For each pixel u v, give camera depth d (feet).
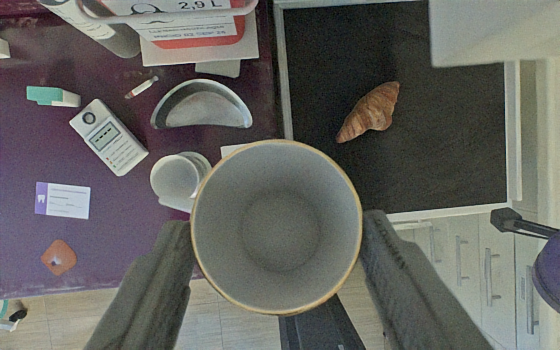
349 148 1.699
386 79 1.679
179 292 0.363
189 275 0.415
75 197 1.486
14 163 1.461
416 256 0.324
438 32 0.198
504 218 1.087
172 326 0.334
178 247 0.369
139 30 0.930
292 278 0.534
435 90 1.698
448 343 0.236
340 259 0.435
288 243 0.707
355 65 1.664
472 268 2.772
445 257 3.187
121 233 1.514
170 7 0.793
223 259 0.481
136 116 1.472
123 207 1.504
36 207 1.480
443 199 1.751
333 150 1.695
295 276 0.541
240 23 0.994
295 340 2.397
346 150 1.699
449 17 0.186
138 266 0.327
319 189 0.540
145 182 1.500
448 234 3.108
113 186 1.493
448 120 1.715
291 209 0.718
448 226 3.084
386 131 1.702
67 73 1.440
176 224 0.400
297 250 0.687
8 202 1.474
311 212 0.669
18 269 1.502
